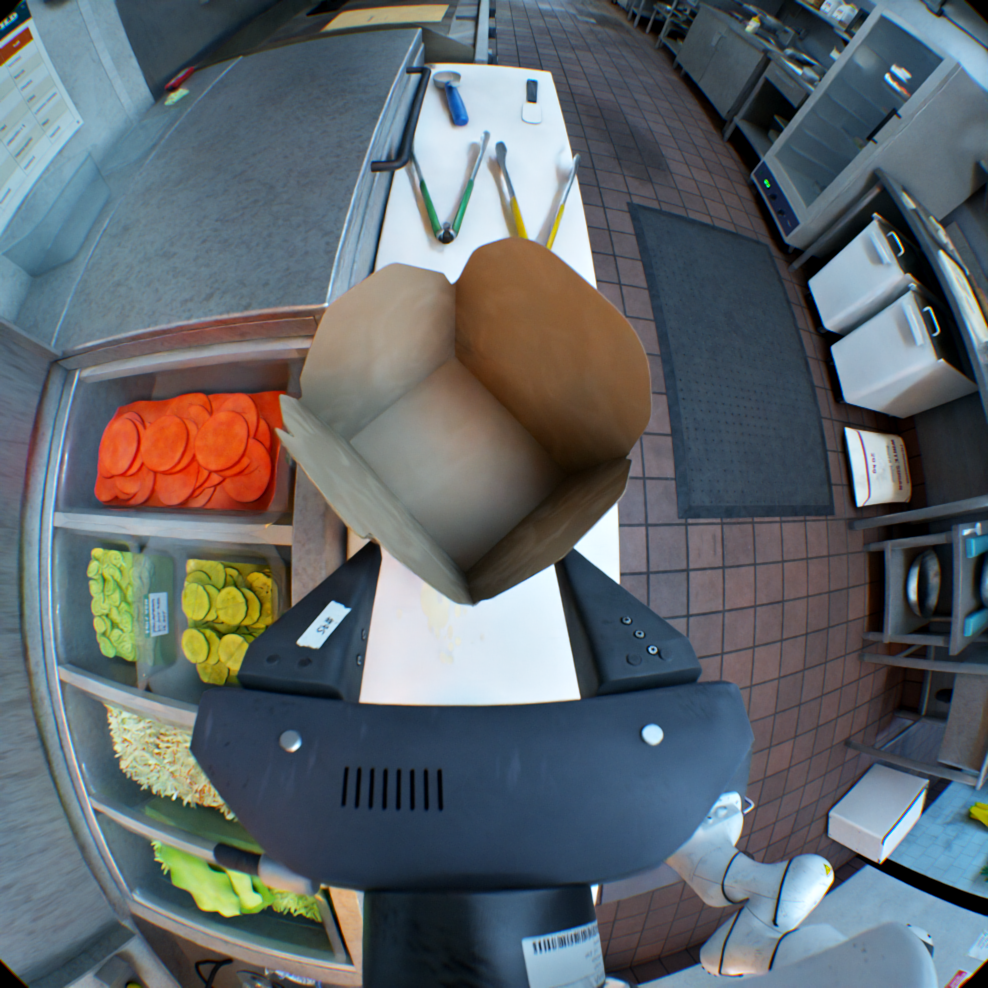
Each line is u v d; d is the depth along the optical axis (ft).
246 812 0.212
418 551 0.565
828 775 4.130
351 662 0.390
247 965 1.052
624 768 0.267
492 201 1.501
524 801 0.247
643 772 0.262
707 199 5.649
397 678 1.166
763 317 5.200
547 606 1.250
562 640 1.237
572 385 0.659
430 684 1.174
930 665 3.009
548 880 0.195
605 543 1.302
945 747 2.294
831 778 4.124
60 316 0.893
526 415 0.839
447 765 0.271
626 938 3.407
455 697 1.174
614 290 4.952
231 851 0.205
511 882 0.194
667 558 4.417
